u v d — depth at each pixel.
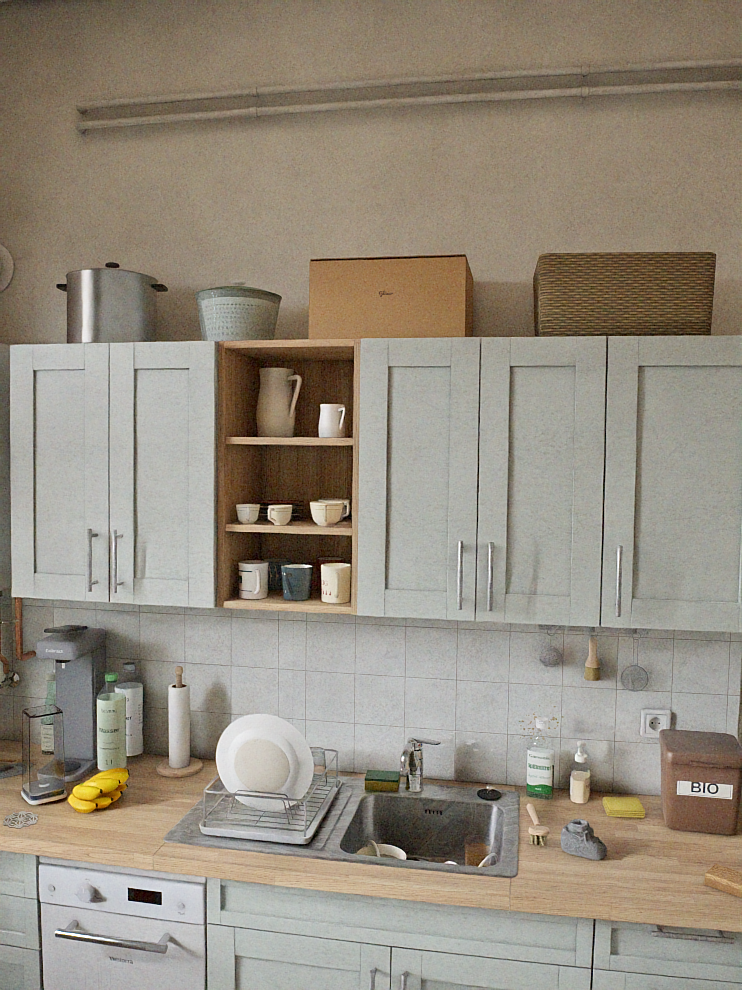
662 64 2.180
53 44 2.549
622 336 1.950
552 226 2.296
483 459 2.022
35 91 2.566
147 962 1.988
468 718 2.391
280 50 2.416
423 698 2.413
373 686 2.439
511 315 2.328
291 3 2.404
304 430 2.440
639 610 1.970
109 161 2.530
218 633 2.521
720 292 2.222
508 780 2.378
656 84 2.188
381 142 2.373
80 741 2.465
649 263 1.954
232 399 2.218
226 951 1.945
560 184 2.287
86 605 2.599
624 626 1.978
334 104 2.348
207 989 1.976
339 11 2.379
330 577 2.164
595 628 2.310
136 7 2.493
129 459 2.193
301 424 2.441
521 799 2.278
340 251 2.409
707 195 2.217
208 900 1.948
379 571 2.082
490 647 2.371
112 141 2.525
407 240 2.372
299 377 2.236
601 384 1.963
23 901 2.042
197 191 2.481
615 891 1.786
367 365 2.065
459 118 2.330
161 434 2.182
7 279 2.602
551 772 2.265
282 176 2.431
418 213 2.363
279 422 2.245
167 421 2.177
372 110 2.374
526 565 2.022
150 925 1.982
